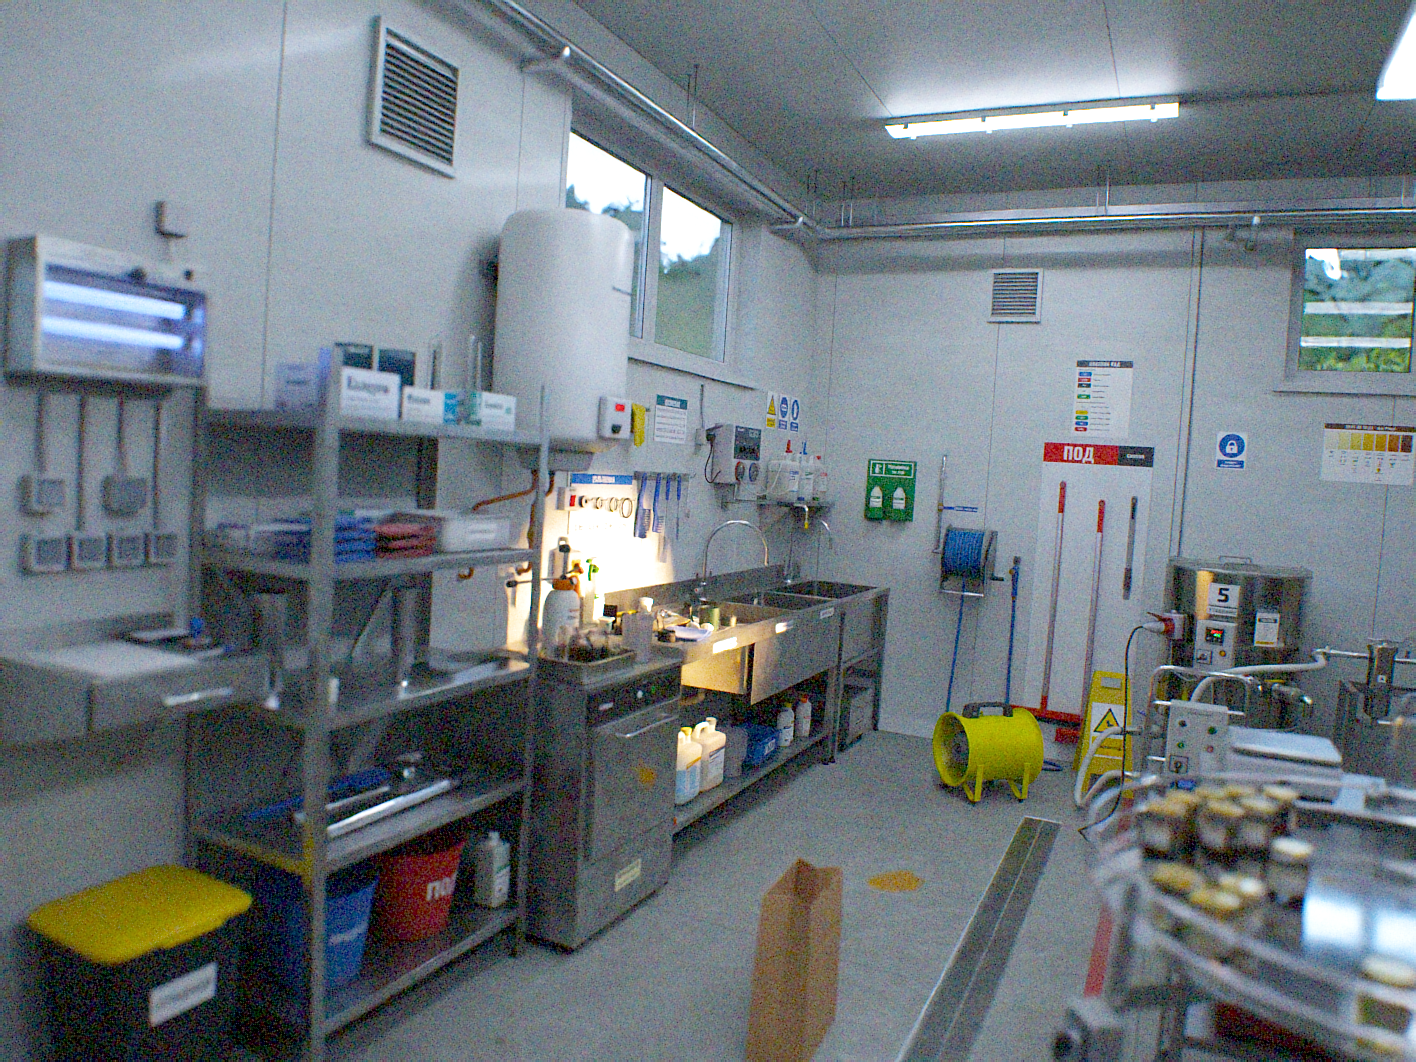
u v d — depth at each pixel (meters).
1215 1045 2.173
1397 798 2.073
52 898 2.049
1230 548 5.005
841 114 4.471
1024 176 5.174
